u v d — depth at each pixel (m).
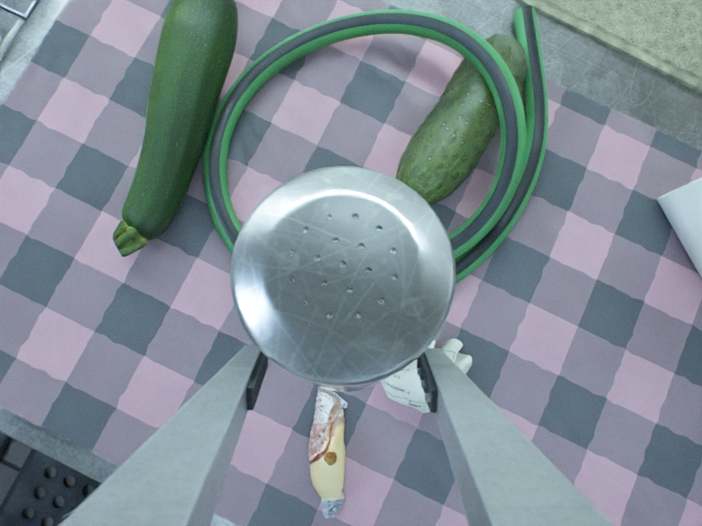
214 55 0.381
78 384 0.382
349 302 0.164
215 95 0.390
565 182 0.423
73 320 0.389
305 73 0.428
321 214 0.172
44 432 0.377
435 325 0.166
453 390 0.160
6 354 0.383
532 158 0.408
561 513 0.106
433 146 0.375
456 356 0.392
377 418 0.388
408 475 0.383
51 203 0.402
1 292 0.390
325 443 0.364
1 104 0.413
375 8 0.440
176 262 0.399
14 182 0.404
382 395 0.391
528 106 0.419
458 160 0.377
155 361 0.387
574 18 0.443
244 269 0.170
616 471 0.390
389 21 0.400
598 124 0.432
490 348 0.400
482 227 0.377
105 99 0.417
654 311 0.410
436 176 0.375
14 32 0.425
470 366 0.387
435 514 0.380
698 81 0.439
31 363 0.383
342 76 0.429
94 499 0.108
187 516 0.103
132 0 0.431
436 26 0.385
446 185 0.383
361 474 0.382
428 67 0.434
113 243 0.399
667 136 0.434
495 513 0.106
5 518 1.181
